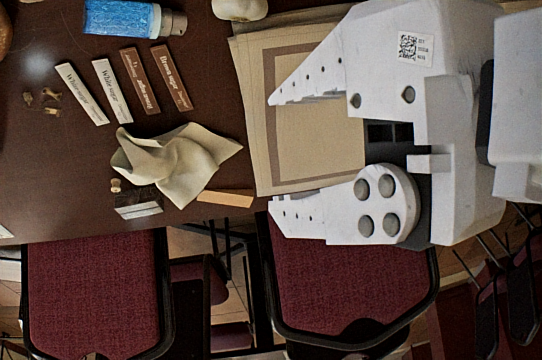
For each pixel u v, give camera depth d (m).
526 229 2.846
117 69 0.505
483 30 0.099
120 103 0.536
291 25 0.437
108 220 0.767
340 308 0.880
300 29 0.428
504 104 0.071
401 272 0.874
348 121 0.533
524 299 1.806
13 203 0.726
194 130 0.583
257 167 0.602
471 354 3.218
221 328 2.426
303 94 0.163
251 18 0.411
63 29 0.461
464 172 0.096
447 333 3.446
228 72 0.510
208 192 0.694
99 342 0.997
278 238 0.981
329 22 0.421
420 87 0.102
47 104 0.546
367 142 0.127
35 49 0.480
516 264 2.096
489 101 0.088
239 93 0.536
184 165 0.603
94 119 0.559
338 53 0.141
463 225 0.096
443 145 0.101
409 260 0.880
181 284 1.616
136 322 0.993
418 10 0.100
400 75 0.108
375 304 0.863
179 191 0.583
